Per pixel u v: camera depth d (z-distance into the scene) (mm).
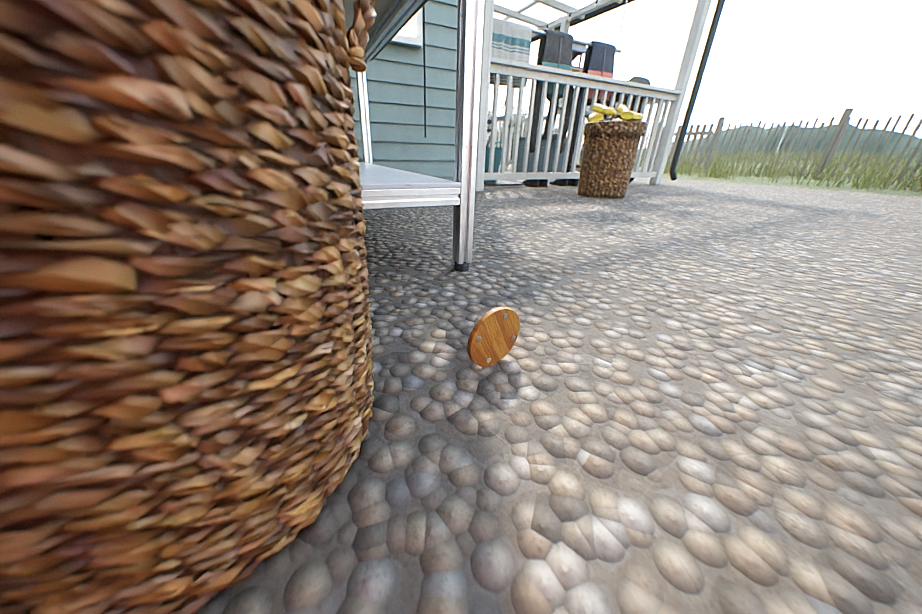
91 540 164
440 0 2037
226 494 198
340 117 220
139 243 134
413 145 2312
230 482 203
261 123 161
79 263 123
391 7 1027
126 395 148
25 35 102
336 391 266
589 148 2434
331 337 244
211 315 164
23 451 134
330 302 233
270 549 248
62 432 137
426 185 745
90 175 120
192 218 145
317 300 226
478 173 2616
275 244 179
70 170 114
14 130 106
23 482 138
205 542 203
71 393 137
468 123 732
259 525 227
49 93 107
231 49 144
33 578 158
